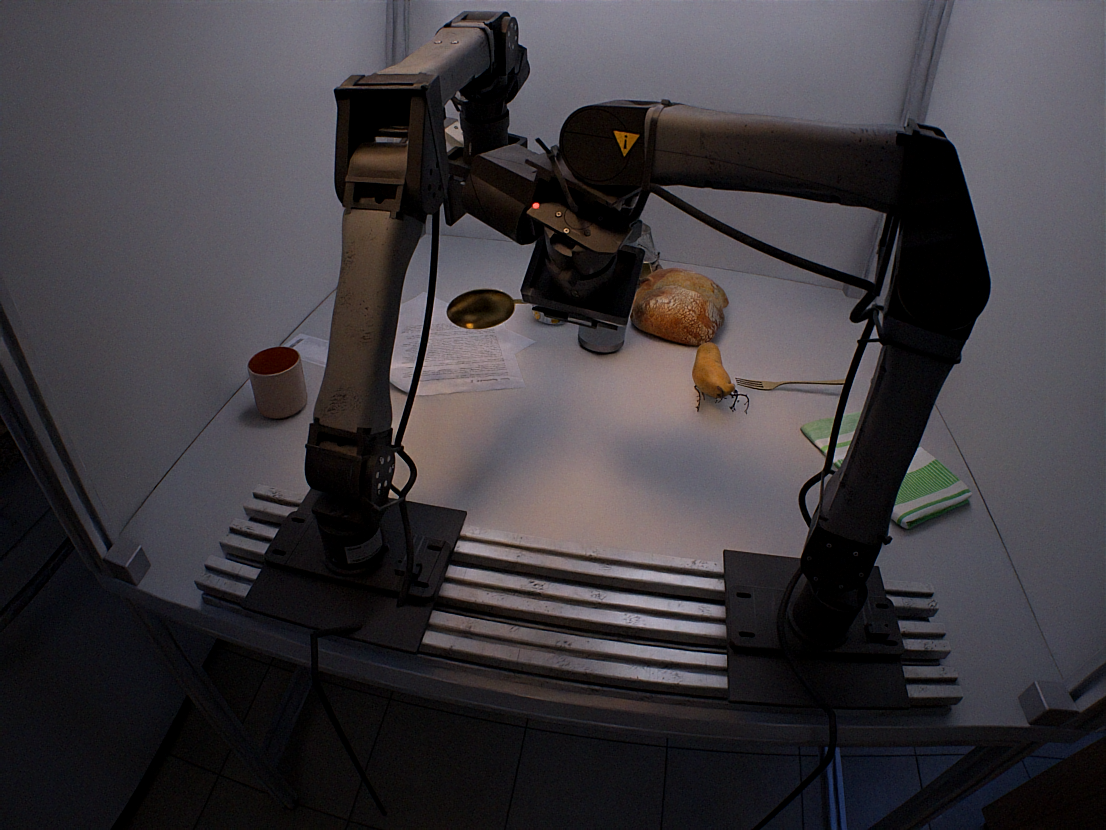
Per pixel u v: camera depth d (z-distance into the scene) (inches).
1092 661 19.17
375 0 41.86
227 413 33.89
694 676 21.14
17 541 28.22
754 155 14.50
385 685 24.04
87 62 18.80
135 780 38.50
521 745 51.42
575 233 18.07
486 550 25.44
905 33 40.23
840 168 13.59
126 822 39.64
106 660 35.93
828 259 53.40
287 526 24.62
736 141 14.54
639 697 21.68
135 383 26.01
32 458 19.25
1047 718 19.74
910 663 22.47
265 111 32.33
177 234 27.27
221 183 30.02
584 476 31.90
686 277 43.58
